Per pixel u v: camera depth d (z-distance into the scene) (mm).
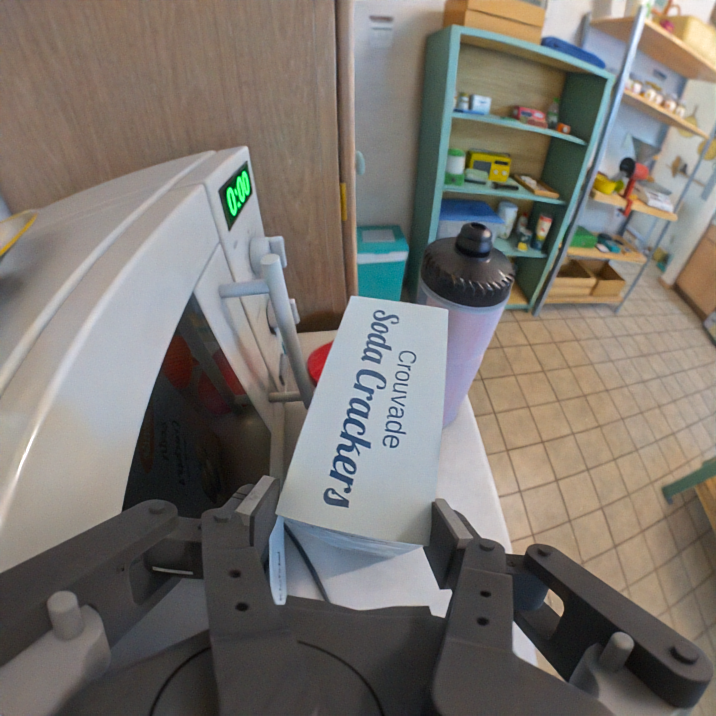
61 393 52
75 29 109
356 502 110
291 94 222
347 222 370
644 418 1323
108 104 173
